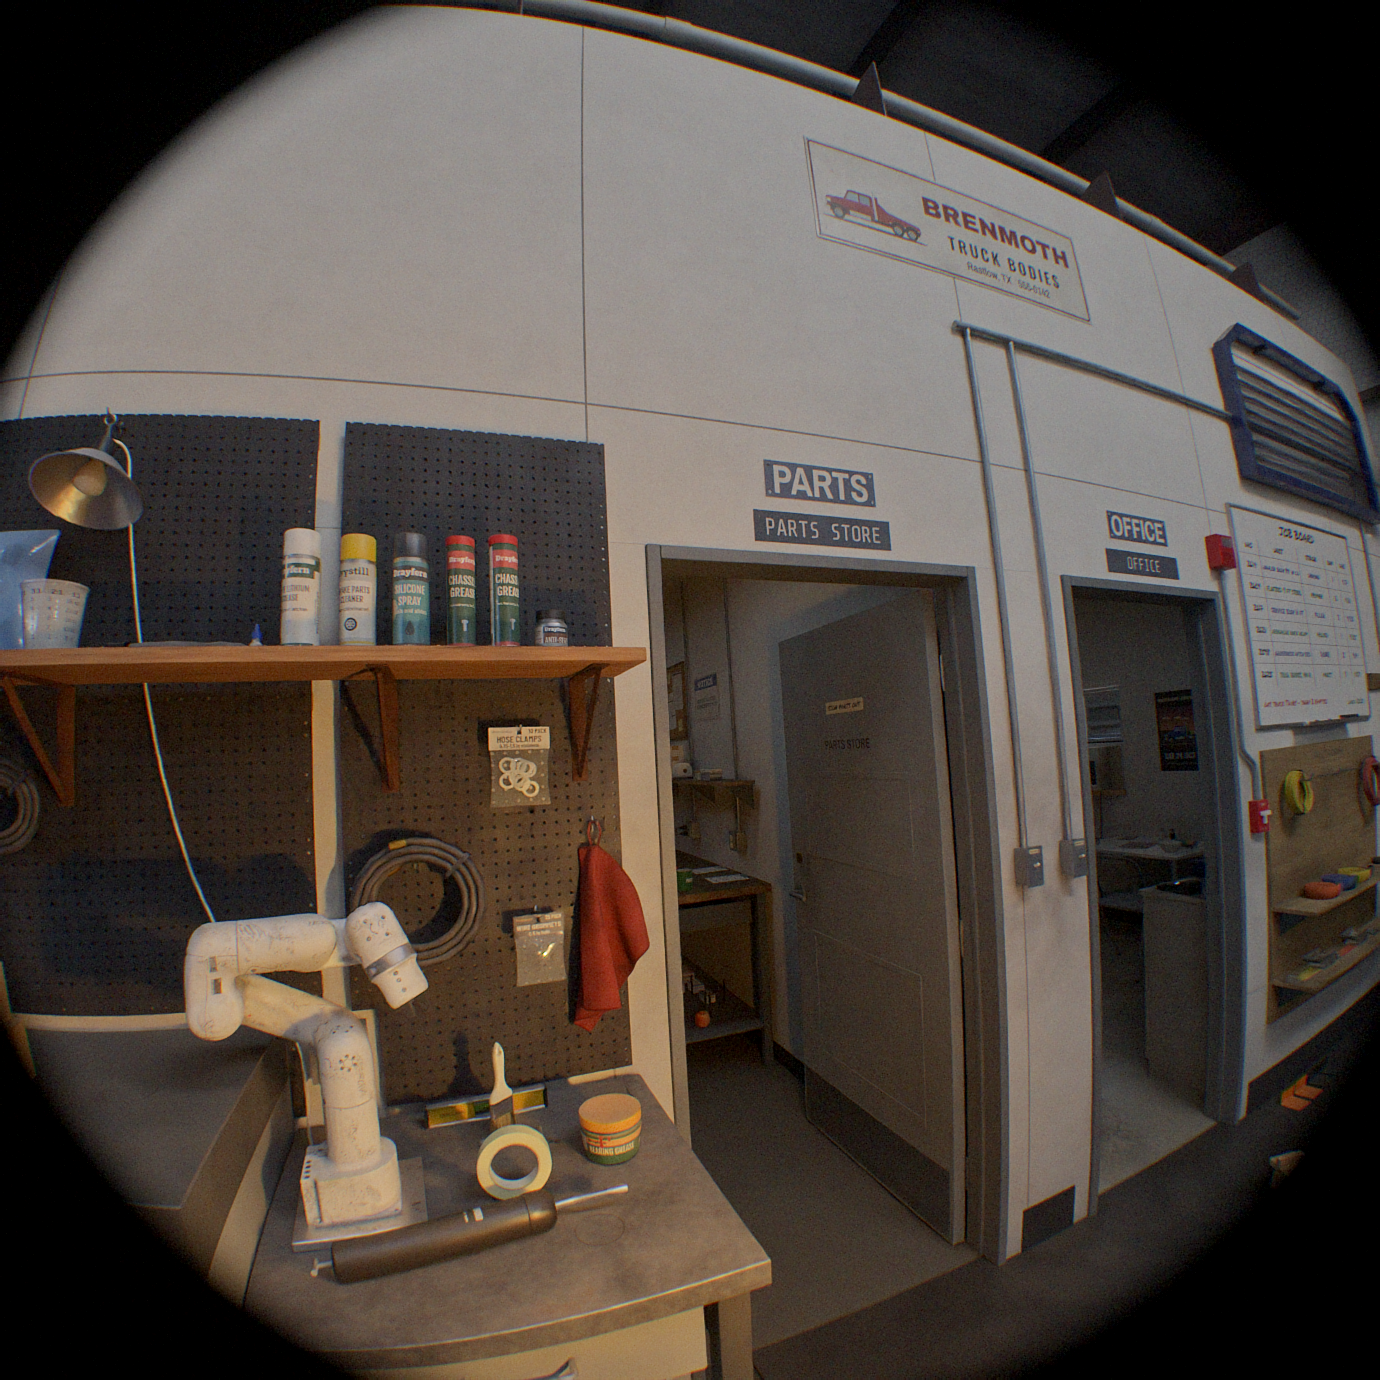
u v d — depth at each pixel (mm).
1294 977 2207
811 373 1781
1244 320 2770
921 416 1906
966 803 1894
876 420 1843
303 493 1284
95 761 1105
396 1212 892
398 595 1178
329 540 1316
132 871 1111
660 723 1516
